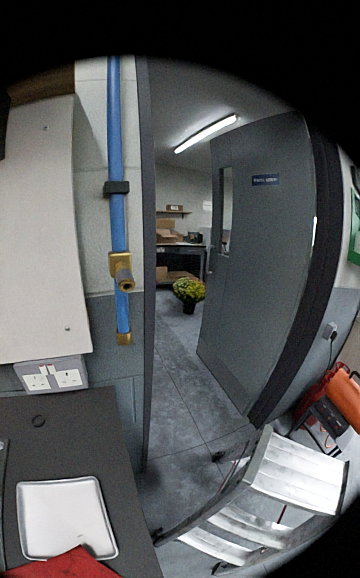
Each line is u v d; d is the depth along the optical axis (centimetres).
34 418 35.1
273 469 31.7
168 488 85.2
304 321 70.0
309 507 17.3
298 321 75.1
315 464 27.3
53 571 8.9
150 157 22.6
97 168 22.6
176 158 236.8
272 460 34.1
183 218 343.9
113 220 24.5
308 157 31.3
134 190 25.9
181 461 100.3
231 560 27.4
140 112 16.9
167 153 216.8
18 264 25.0
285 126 29.4
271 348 92.3
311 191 41.1
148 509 74.4
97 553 13.5
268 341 94.4
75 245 25.9
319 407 69.3
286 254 70.2
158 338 220.9
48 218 22.7
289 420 109.5
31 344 32.6
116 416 37.1
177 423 126.0
